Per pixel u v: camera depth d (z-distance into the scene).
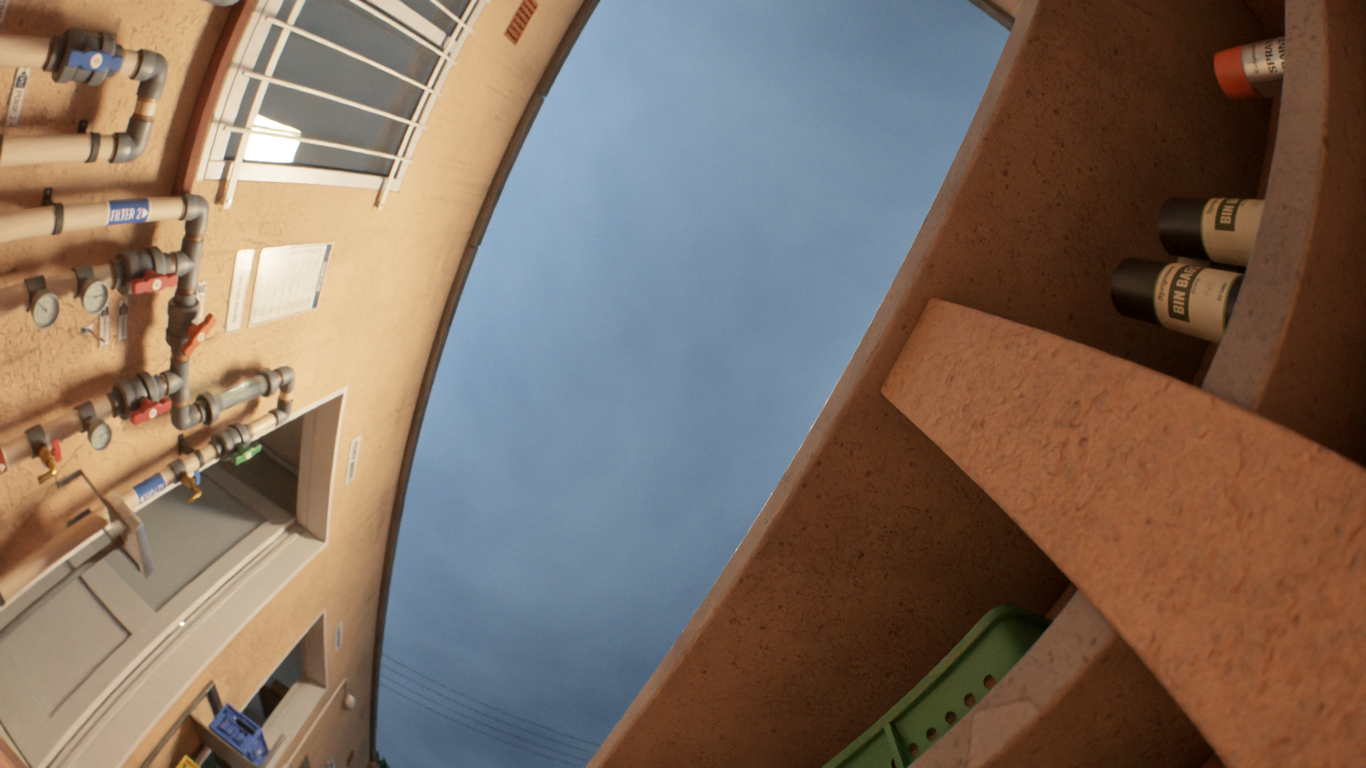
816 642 0.636
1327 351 0.129
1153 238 0.472
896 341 0.517
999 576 0.611
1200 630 0.120
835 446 0.551
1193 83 0.399
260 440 2.580
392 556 3.200
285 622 1.842
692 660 0.645
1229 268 0.283
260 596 1.616
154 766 0.720
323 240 1.353
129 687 0.784
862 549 0.591
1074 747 0.201
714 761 0.724
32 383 0.369
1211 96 0.401
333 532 2.211
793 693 0.668
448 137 1.806
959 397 0.378
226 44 0.565
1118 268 0.342
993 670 0.324
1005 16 2.124
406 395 2.619
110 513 0.578
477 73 1.721
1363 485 0.066
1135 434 0.199
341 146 1.175
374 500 2.666
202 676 1.132
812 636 0.633
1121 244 0.477
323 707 2.532
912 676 0.665
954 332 0.425
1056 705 0.184
